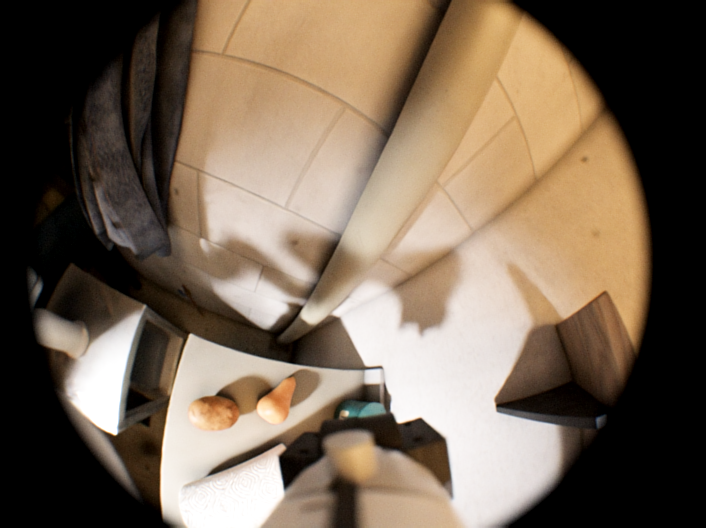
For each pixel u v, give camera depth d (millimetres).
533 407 59
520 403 88
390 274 463
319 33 75
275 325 944
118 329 181
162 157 167
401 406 290
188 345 227
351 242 269
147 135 97
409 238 353
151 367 367
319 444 57
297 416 266
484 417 134
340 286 351
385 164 173
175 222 320
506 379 142
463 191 244
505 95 86
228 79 109
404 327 413
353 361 527
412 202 191
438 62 65
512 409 86
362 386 399
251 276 509
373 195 204
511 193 216
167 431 92
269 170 243
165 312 694
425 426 64
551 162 123
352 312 672
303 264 444
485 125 140
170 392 407
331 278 350
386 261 419
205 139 178
